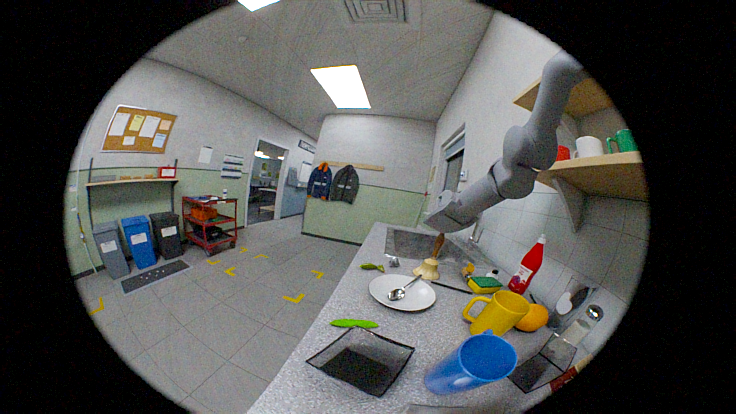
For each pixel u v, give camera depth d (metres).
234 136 1.931
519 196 0.181
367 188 2.702
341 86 1.532
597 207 0.104
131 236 0.573
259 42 0.431
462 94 0.994
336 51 0.777
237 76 0.978
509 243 0.497
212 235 1.638
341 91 1.674
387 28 0.371
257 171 6.184
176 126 0.906
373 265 0.437
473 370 0.084
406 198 2.612
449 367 0.078
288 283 1.440
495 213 0.649
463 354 0.112
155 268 0.804
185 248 1.446
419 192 2.552
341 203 2.835
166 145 0.907
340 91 1.675
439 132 2.015
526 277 0.280
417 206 2.602
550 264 0.252
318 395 0.066
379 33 0.458
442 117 1.830
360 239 2.897
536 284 0.278
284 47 0.617
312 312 1.088
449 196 0.312
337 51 0.777
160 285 0.665
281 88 1.528
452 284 0.377
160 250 1.008
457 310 0.258
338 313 0.242
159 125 0.657
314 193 2.850
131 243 0.567
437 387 0.066
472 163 0.978
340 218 2.891
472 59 0.510
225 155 1.934
